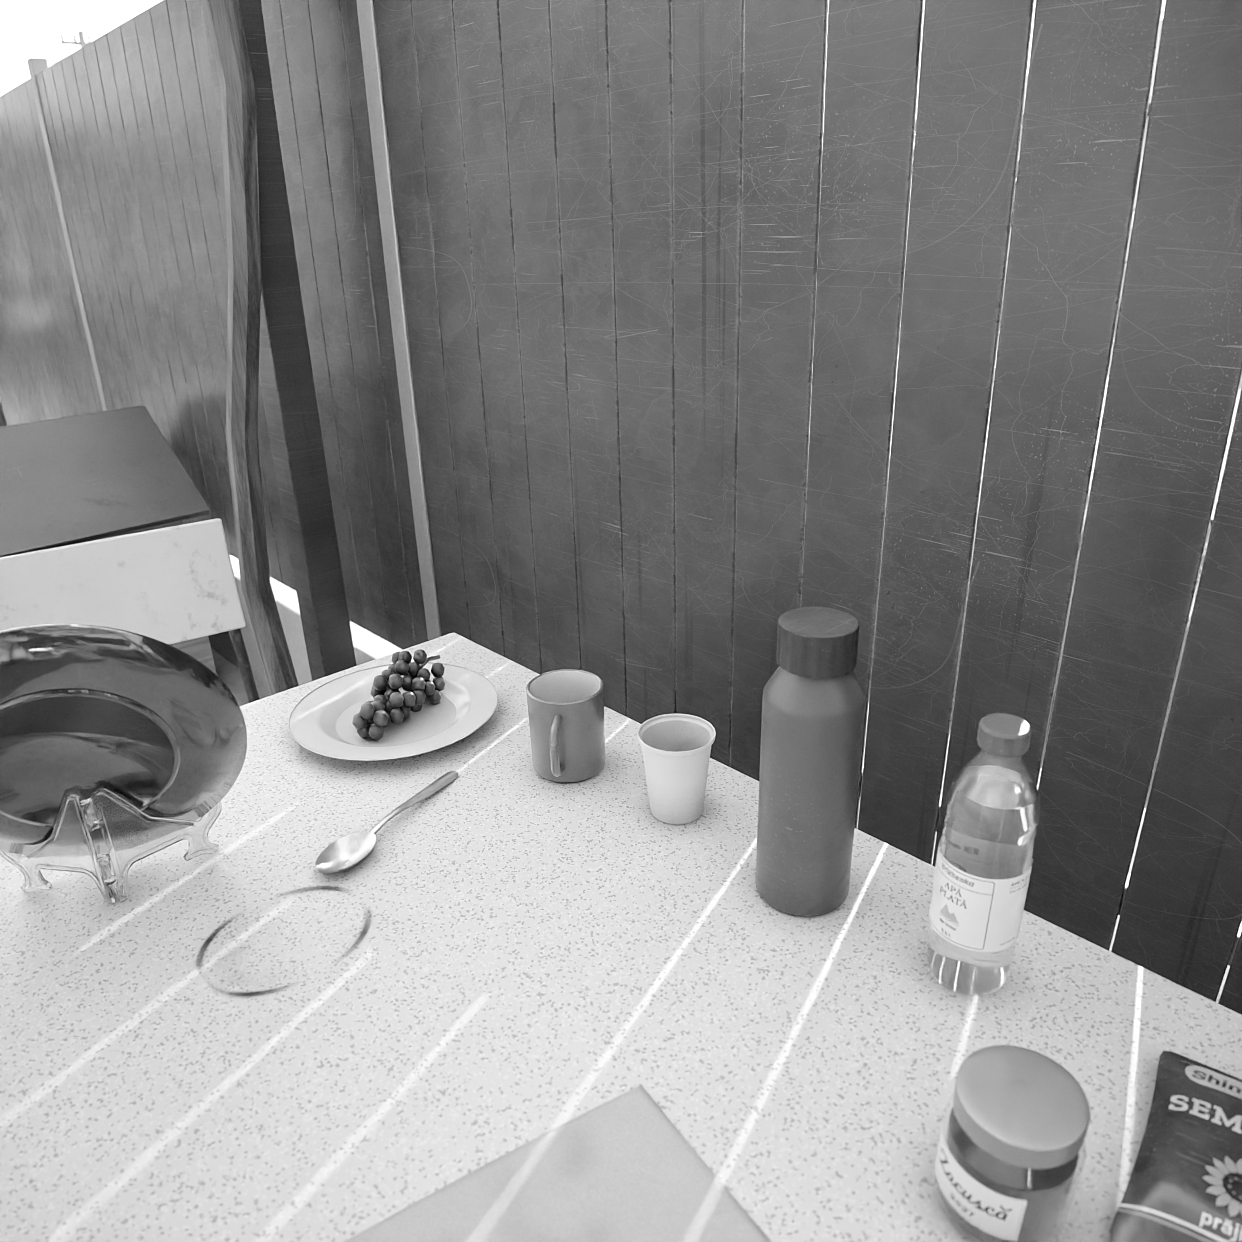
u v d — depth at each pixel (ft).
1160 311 2.722
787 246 3.591
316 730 3.451
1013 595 3.336
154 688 2.421
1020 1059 1.738
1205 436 2.733
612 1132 1.950
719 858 2.802
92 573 5.080
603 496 4.824
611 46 3.919
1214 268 2.588
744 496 4.128
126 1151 1.921
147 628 5.268
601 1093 2.045
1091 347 2.895
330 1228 1.766
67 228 10.162
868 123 3.204
